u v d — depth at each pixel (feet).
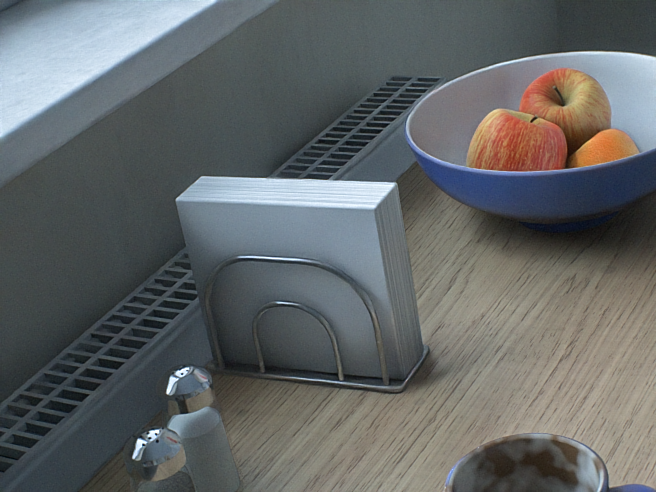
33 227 3.348
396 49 4.874
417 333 3.033
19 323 3.332
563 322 3.106
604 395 2.823
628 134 3.683
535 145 3.363
